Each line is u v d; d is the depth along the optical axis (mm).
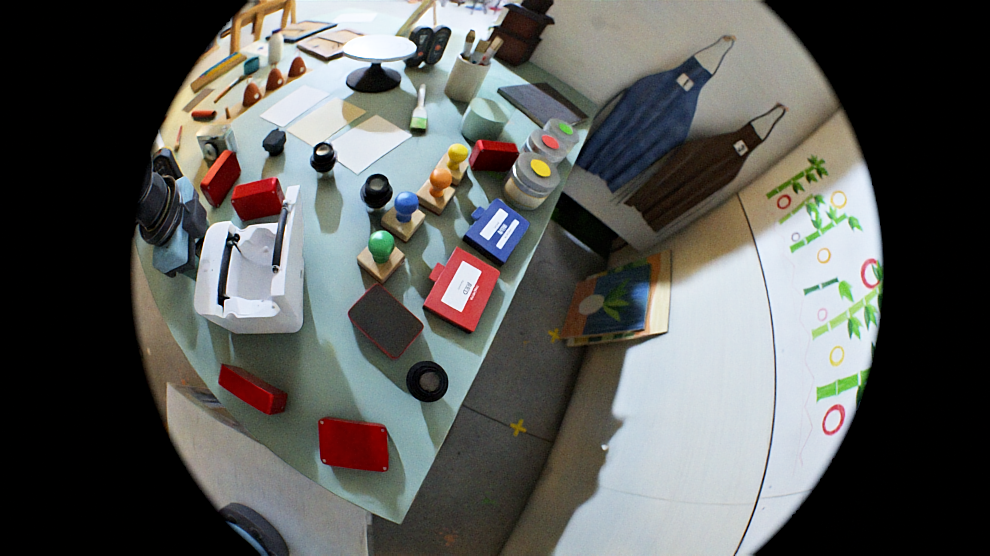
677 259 1197
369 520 615
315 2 2123
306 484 259
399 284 360
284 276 169
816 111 368
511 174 470
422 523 784
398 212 346
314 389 255
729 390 586
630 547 449
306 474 198
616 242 1937
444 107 550
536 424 1214
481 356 369
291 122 366
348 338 301
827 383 250
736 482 353
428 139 488
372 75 472
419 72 580
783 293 537
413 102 518
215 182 221
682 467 555
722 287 837
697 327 868
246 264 224
